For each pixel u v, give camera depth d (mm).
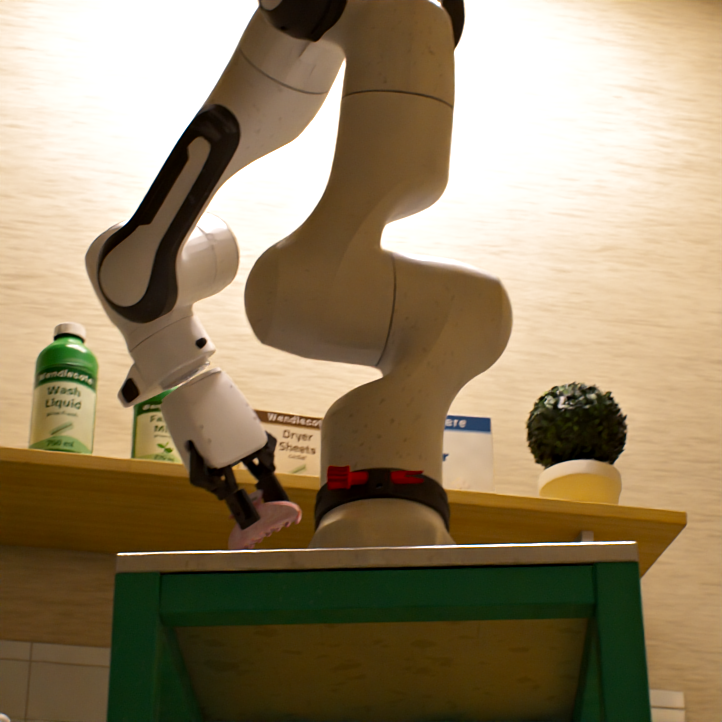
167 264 2086
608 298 2929
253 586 1498
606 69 3147
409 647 1645
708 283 2984
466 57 3095
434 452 1743
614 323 2909
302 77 2033
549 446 2618
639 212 3021
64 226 2782
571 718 1798
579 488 2559
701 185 3074
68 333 2540
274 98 2042
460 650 1651
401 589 1492
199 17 3017
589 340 2885
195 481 2181
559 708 1775
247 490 2394
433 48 1841
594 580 1491
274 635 1620
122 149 2867
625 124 3100
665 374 2885
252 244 2837
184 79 2953
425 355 1772
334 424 1750
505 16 3154
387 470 1683
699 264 2997
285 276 1784
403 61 1828
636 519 2475
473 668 1688
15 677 2441
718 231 3037
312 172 2922
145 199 2085
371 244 1805
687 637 2682
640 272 2965
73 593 2518
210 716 1788
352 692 1737
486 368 1850
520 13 3164
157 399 2462
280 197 2887
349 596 1491
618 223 3001
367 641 1633
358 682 1715
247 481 2380
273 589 1497
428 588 1492
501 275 2907
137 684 1462
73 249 2767
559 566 1497
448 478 2509
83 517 2458
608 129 3087
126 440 2640
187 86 2948
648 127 3107
